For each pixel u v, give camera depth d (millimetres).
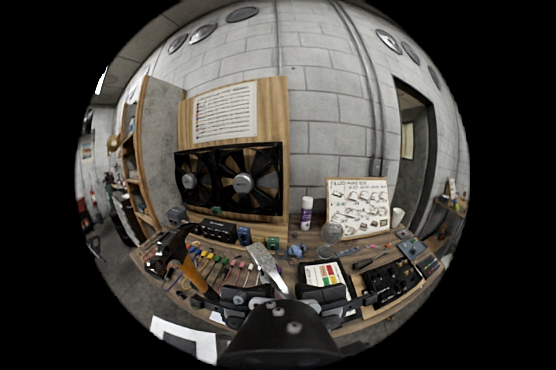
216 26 422
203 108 544
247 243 456
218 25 426
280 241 501
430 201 531
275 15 368
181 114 572
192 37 452
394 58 295
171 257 90
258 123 534
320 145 645
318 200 727
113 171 1306
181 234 127
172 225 532
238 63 563
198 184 580
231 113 535
